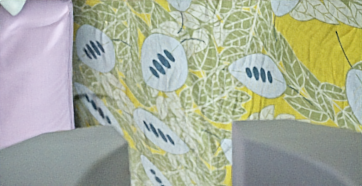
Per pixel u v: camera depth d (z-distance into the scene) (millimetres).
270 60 475
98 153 88
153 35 544
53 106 640
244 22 465
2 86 606
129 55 591
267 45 468
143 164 726
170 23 516
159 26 530
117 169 91
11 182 75
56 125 669
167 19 516
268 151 90
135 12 545
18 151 96
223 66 508
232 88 519
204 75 528
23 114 621
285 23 441
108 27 588
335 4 392
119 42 590
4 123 630
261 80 495
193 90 548
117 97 665
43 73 598
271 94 494
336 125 456
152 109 617
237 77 508
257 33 466
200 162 623
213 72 519
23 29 575
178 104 575
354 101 429
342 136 95
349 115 441
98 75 665
